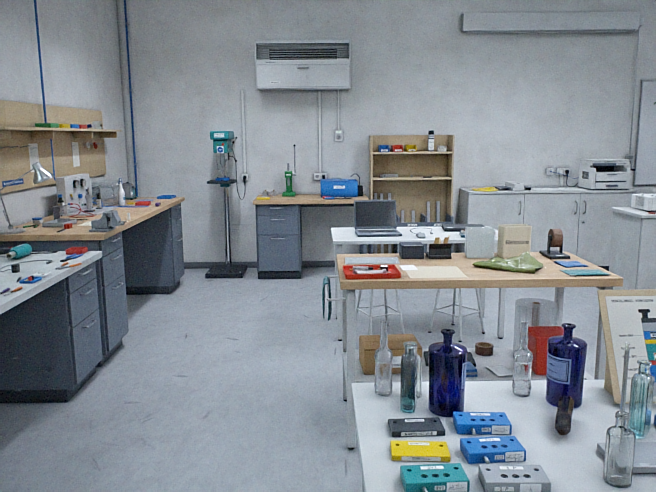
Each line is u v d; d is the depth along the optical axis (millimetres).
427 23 6670
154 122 6817
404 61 6737
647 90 6809
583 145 6924
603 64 6771
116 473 2791
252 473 2781
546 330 3140
